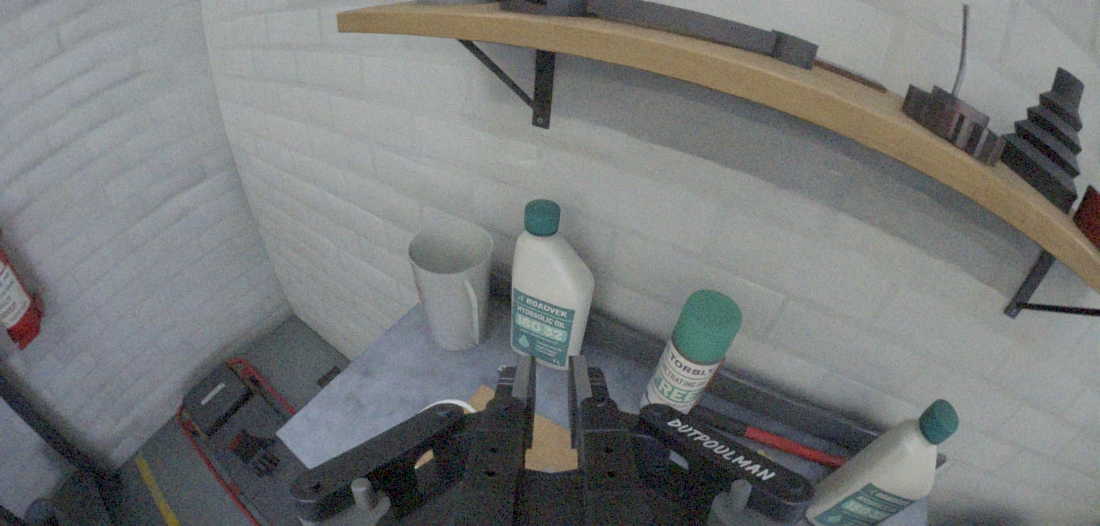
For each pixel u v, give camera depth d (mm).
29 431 479
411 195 710
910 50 238
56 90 475
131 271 883
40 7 312
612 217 518
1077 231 100
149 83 759
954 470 389
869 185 327
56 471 564
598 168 490
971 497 381
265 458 1000
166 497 863
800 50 201
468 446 114
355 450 93
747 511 78
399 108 608
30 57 350
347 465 87
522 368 150
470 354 569
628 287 568
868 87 227
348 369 525
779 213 399
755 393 491
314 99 714
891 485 273
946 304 322
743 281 466
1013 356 275
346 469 85
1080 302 182
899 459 265
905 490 264
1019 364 270
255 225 1327
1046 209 107
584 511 77
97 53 558
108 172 727
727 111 373
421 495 101
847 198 347
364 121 668
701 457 93
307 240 1088
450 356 563
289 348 1495
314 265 1163
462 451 114
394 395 503
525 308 506
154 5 658
